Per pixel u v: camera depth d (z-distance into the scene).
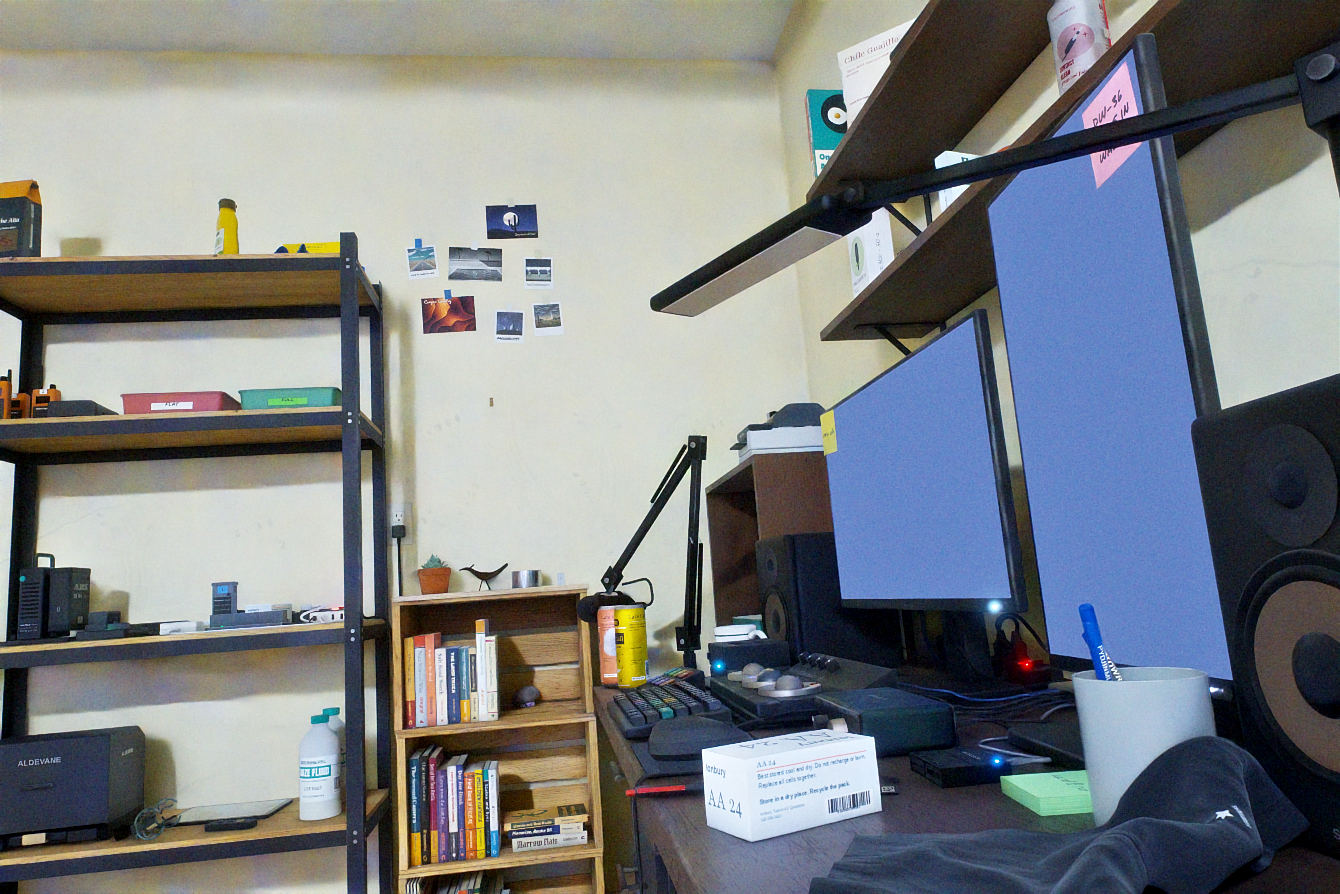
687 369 2.573
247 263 2.080
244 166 2.501
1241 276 0.998
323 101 2.565
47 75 2.471
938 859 0.515
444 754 2.305
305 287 2.291
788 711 1.005
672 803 0.743
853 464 1.500
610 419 2.517
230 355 2.407
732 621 2.427
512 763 2.296
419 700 2.038
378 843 2.248
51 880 2.138
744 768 0.622
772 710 1.084
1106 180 0.781
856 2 2.095
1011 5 1.239
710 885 0.532
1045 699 1.084
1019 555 1.014
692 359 2.580
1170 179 0.701
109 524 2.293
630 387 2.541
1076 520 0.874
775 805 0.627
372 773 2.274
